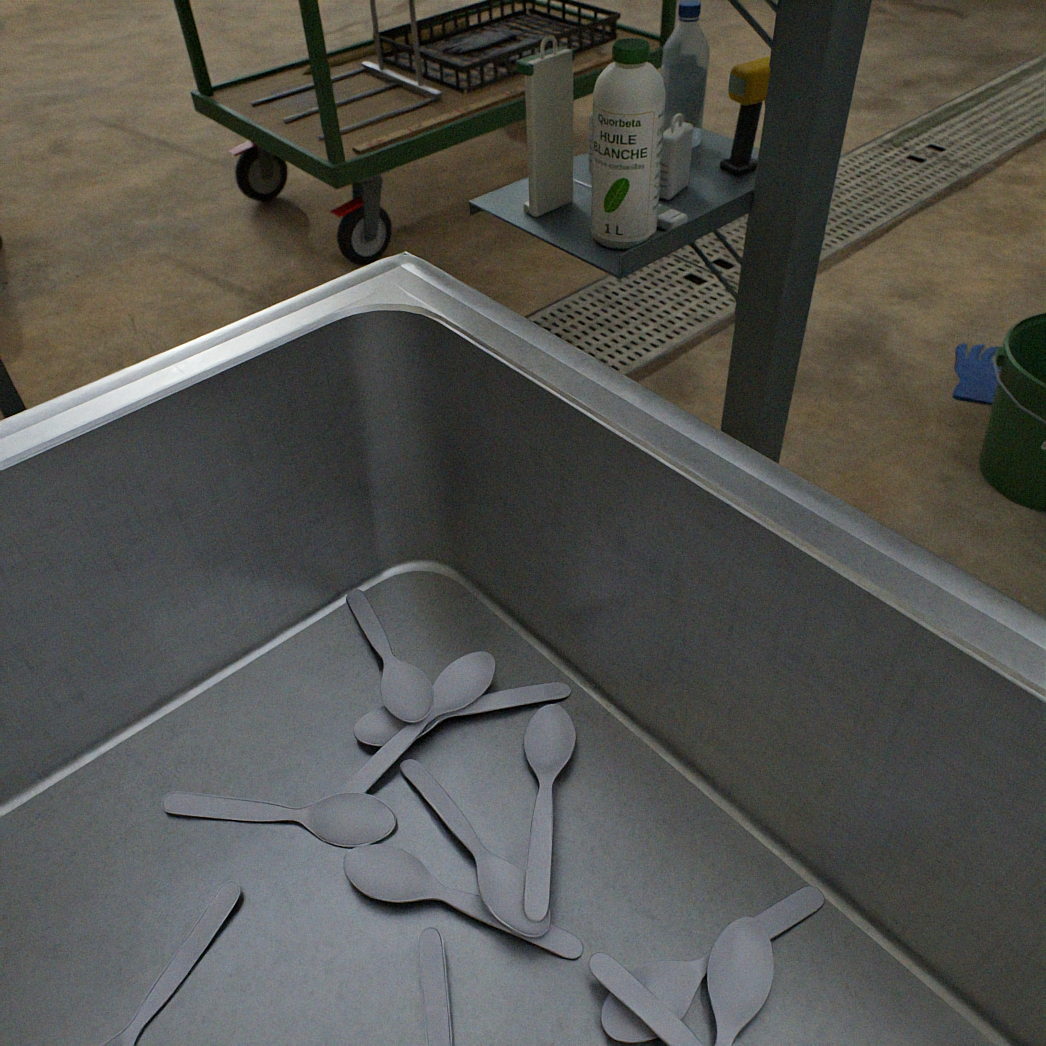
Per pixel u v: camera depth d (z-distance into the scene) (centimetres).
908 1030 49.1
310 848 57.4
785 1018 49.7
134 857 57.3
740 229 255.2
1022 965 45.3
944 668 40.7
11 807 60.0
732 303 228.2
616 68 112.2
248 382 57.6
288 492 63.7
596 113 115.3
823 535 44.2
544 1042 49.2
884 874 50.2
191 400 55.5
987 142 290.7
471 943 53.0
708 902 54.2
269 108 247.7
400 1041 49.5
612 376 53.6
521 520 62.5
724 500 46.5
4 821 59.4
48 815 59.6
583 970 51.7
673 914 53.8
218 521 60.9
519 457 59.2
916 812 46.1
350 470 66.5
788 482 46.7
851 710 46.3
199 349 57.0
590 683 65.1
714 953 50.8
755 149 147.8
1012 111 332.8
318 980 51.8
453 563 73.2
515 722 63.4
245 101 251.8
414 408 65.1
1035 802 40.2
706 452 48.8
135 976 52.3
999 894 44.3
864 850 50.5
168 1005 51.1
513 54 255.4
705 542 49.0
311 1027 50.1
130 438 54.1
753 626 49.2
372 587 72.7
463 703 63.2
